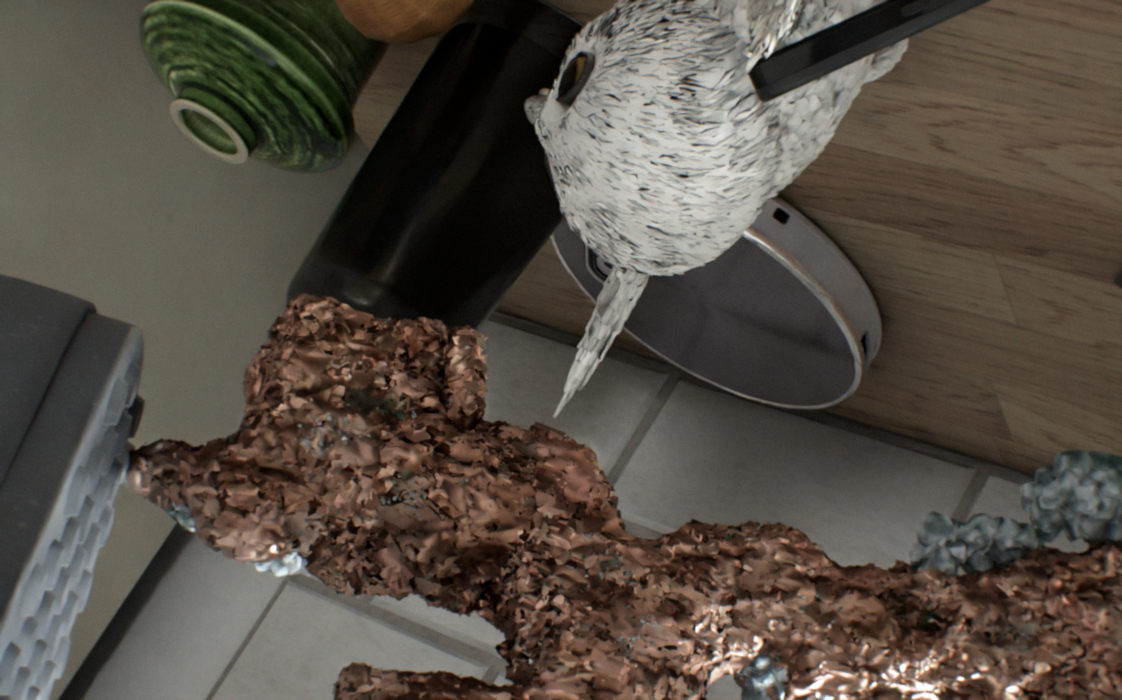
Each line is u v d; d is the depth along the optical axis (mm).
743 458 932
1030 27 644
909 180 750
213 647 984
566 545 145
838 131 748
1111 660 152
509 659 145
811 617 147
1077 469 155
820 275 803
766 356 868
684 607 145
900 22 576
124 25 908
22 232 892
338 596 971
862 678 148
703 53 606
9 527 122
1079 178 694
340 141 795
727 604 147
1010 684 150
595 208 620
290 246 1021
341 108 785
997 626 150
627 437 962
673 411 959
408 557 145
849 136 747
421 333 152
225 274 992
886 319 839
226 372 1007
